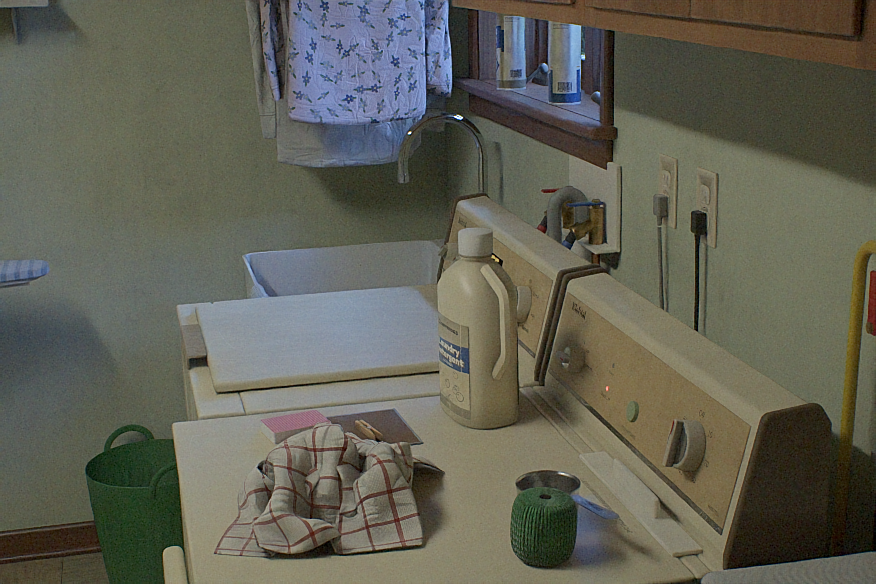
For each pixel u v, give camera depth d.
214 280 3.603
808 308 1.771
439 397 2.089
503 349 1.877
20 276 3.148
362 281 3.394
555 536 1.494
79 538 3.676
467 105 3.417
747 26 1.204
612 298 1.959
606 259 2.509
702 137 2.050
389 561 1.537
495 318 1.904
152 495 3.314
